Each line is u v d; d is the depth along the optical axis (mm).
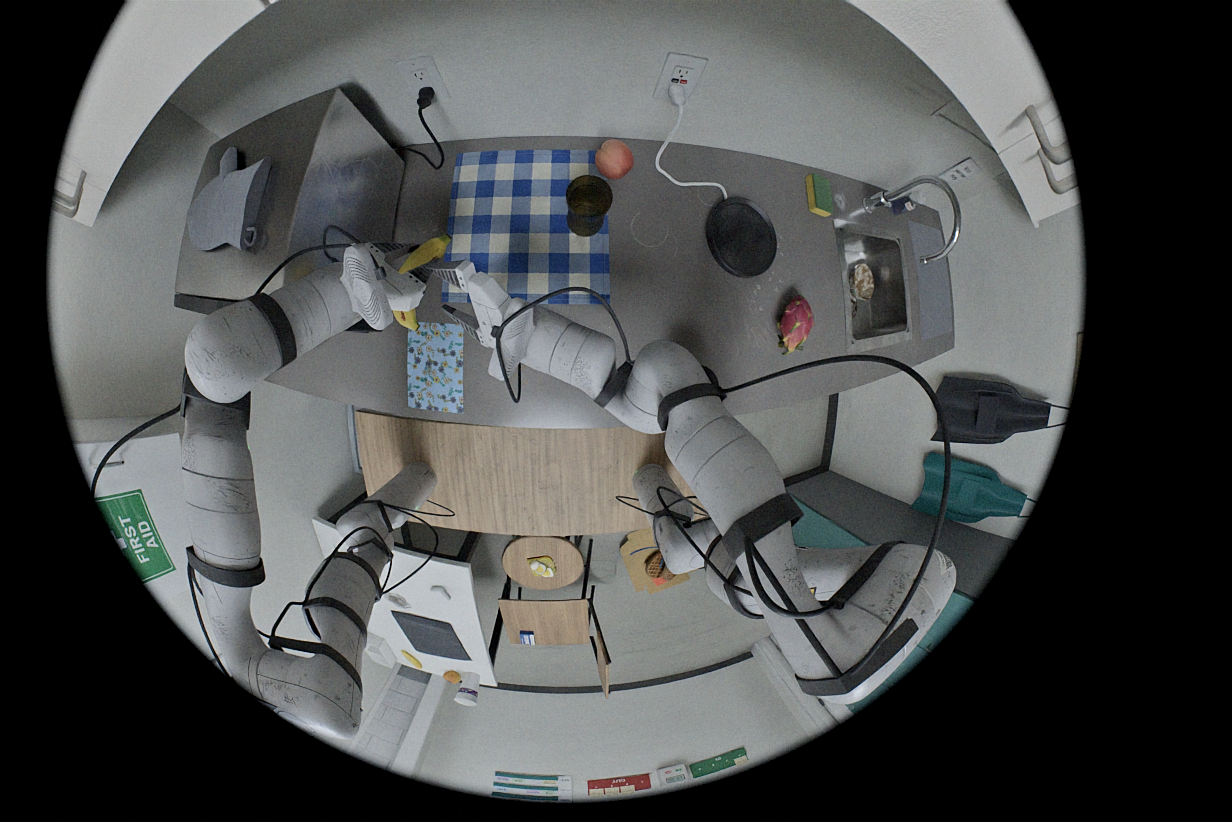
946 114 243
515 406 544
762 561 102
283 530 466
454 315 452
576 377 316
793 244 603
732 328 570
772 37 306
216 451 93
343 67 359
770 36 305
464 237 596
